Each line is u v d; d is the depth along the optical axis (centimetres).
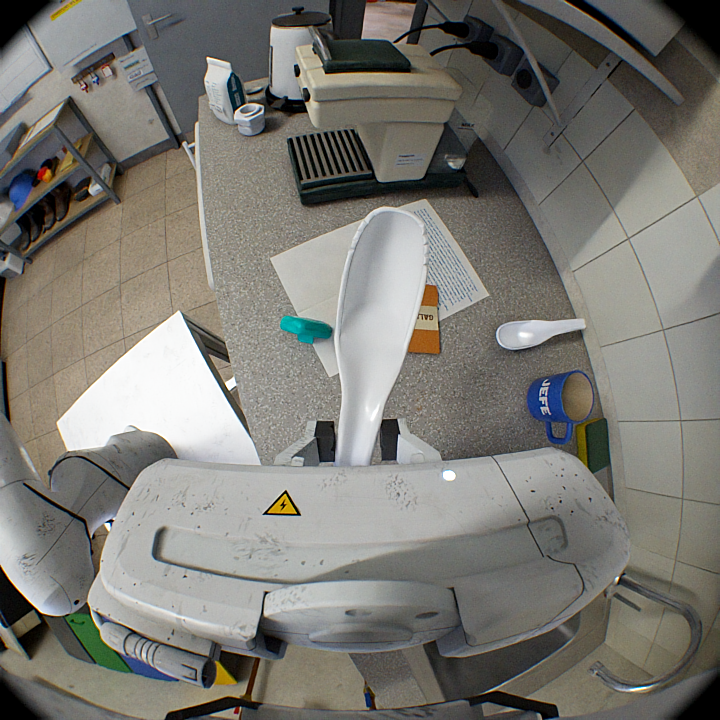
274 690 60.7
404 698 34.5
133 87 79.6
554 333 41.4
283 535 8.5
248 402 40.8
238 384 41.0
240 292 42.7
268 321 42.6
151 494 9.5
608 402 44.6
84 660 48.1
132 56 59.8
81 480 23.5
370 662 35.9
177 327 50.7
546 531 7.9
